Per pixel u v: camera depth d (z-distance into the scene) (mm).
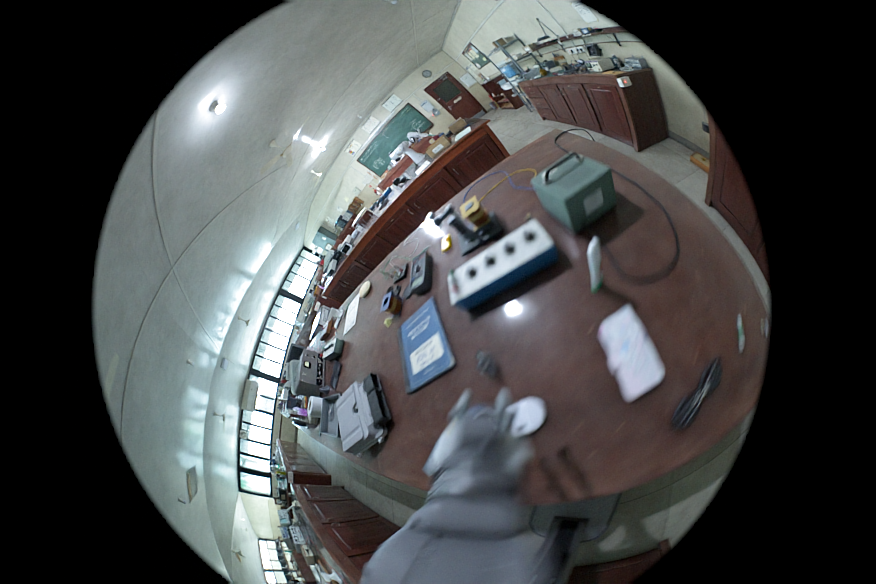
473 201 556
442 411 472
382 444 577
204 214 917
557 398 290
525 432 293
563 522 339
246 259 2980
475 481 79
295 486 1441
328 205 7218
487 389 411
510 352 408
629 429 160
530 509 634
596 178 245
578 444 218
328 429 959
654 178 187
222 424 2477
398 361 702
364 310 1172
